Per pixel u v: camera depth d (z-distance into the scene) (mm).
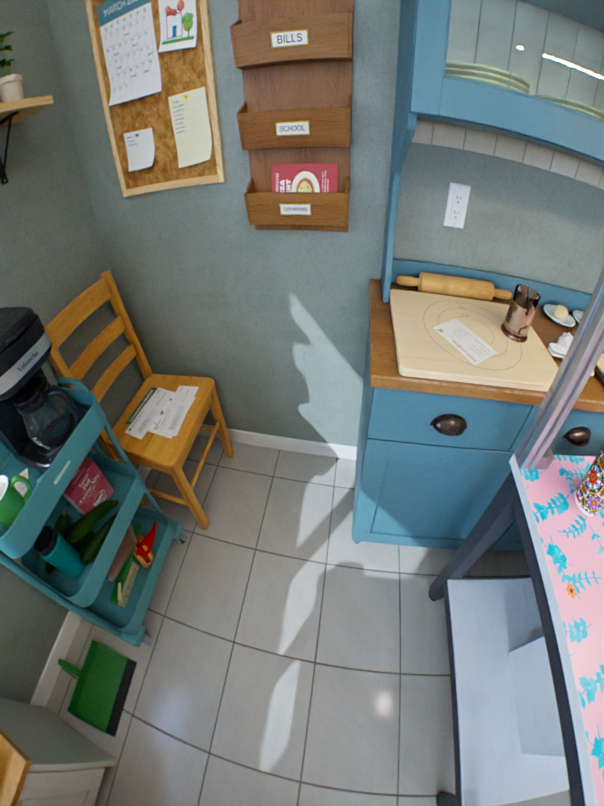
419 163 735
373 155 746
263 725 757
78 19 550
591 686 268
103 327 1070
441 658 880
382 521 1010
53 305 811
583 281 800
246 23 533
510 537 968
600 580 367
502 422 653
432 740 706
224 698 805
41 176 679
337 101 670
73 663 790
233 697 810
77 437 612
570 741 257
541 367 607
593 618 330
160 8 550
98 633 886
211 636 943
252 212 824
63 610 832
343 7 536
